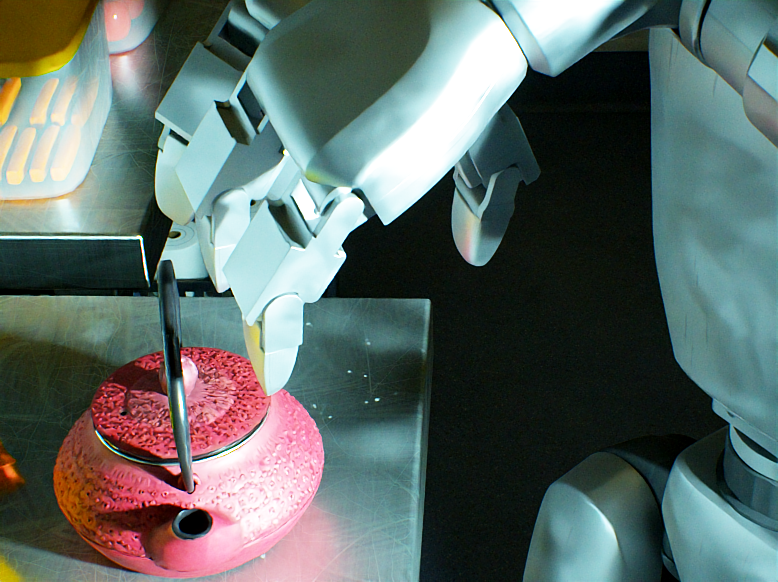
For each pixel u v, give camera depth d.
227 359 0.683
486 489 2.059
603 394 2.221
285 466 0.653
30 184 0.947
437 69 0.507
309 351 0.795
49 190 0.940
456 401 2.218
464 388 2.242
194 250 2.064
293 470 0.655
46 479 0.717
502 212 0.593
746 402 0.821
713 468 0.915
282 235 0.523
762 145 0.717
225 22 0.621
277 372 0.562
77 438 0.665
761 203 0.739
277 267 0.523
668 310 0.857
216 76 0.615
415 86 0.507
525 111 2.947
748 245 0.761
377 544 0.675
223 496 0.635
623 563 0.980
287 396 0.690
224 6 1.165
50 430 0.747
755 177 0.733
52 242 0.901
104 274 0.911
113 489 0.638
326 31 0.535
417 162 0.513
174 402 0.601
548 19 0.511
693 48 0.532
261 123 0.556
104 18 1.093
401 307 0.825
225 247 0.589
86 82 1.031
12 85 1.030
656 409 2.189
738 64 0.510
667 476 0.978
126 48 1.106
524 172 0.582
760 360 0.793
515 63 0.522
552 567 1.021
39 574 0.666
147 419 0.647
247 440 0.645
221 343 0.803
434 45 0.510
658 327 2.354
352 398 0.761
